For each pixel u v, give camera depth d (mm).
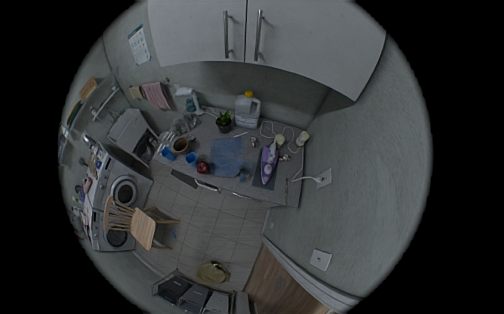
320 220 371
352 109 317
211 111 935
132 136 1094
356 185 247
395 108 95
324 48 184
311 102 656
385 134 149
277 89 669
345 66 195
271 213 1193
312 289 148
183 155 735
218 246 1158
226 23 173
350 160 308
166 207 1335
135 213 850
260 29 180
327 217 336
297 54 241
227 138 804
